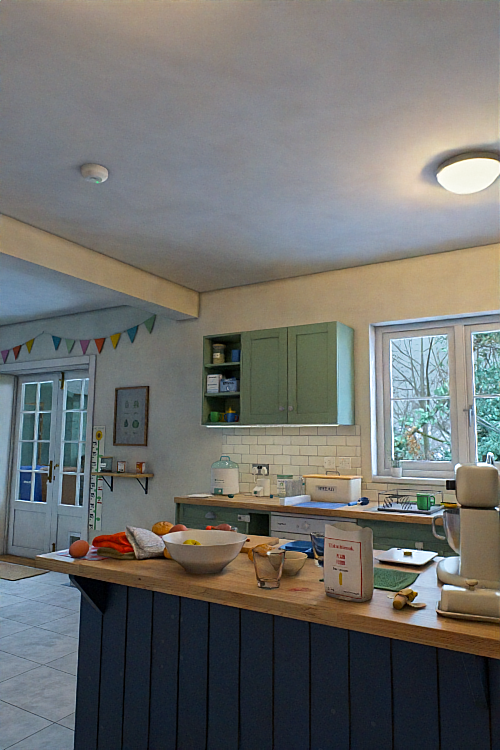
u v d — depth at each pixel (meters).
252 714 1.633
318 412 3.775
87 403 5.428
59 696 2.791
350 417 3.891
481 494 1.528
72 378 5.953
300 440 4.175
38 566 1.905
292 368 3.911
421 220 3.231
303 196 2.931
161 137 2.374
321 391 3.781
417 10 1.663
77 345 5.629
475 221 3.238
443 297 3.736
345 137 2.360
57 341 5.782
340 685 1.505
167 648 1.822
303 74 1.958
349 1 1.632
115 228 3.400
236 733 1.654
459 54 1.850
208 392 4.312
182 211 3.138
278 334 4.004
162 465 4.863
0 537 6.160
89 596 1.931
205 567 1.663
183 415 4.802
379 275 3.996
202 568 1.666
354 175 2.695
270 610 1.422
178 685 1.782
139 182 2.790
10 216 3.232
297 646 1.583
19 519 6.170
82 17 1.704
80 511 5.660
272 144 2.421
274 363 4.003
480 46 1.811
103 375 5.381
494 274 3.580
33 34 1.778
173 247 3.724
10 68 1.942
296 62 1.897
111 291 4.002
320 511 3.370
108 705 1.928
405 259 3.907
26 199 3.001
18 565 5.620
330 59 1.880
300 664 1.572
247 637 1.671
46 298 5.103
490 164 2.486
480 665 1.248
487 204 3.007
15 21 1.723
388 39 1.784
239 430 4.473
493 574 1.501
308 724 1.540
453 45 1.808
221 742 1.677
